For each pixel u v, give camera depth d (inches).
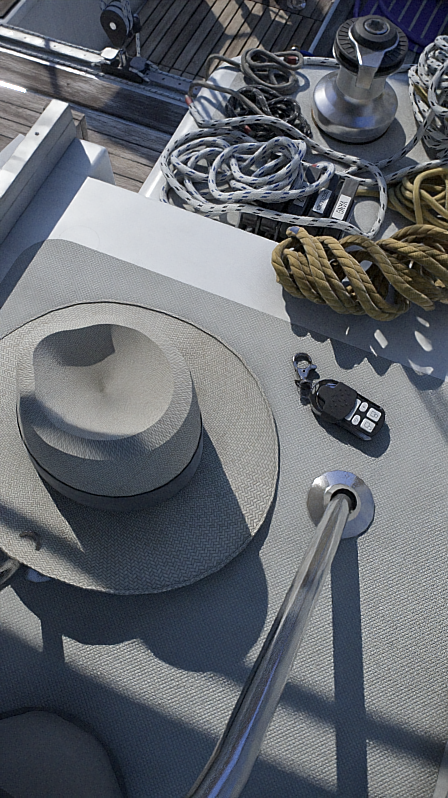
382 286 24.02
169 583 19.16
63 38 70.95
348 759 18.02
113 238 25.20
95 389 18.15
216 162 32.30
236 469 21.01
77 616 19.45
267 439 21.69
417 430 22.18
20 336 22.96
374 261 22.60
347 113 33.64
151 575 19.11
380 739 18.25
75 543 18.99
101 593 19.74
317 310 24.08
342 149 35.01
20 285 24.19
